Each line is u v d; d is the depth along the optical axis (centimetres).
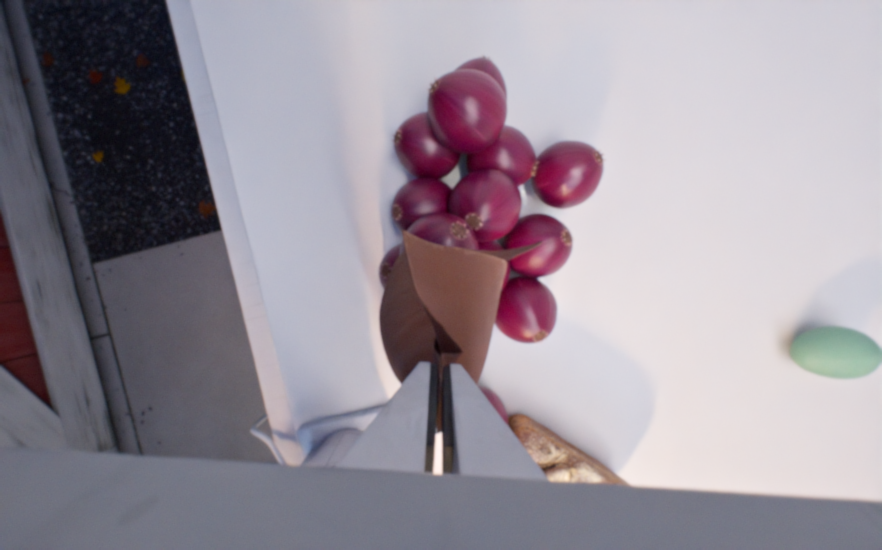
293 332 44.1
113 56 124.6
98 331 125.7
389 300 22.4
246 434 124.6
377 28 43.3
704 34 42.2
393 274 27.2
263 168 43.9
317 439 42.4
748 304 42.4
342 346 43.9
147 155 125.0
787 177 42.1
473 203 32.0
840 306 42.1
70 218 125.5
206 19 43.9
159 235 125.3
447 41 43.1
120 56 124.8
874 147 41.7
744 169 42.2
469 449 5.8
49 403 109.2
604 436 43.1
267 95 43.8
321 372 44.1
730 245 42.4
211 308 124.4
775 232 42.2
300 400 44.2
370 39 43.3
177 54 124.2
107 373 125.8
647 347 42.8
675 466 42.9
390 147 43.4
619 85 42.5
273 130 43.8
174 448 125.4
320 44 43.5
